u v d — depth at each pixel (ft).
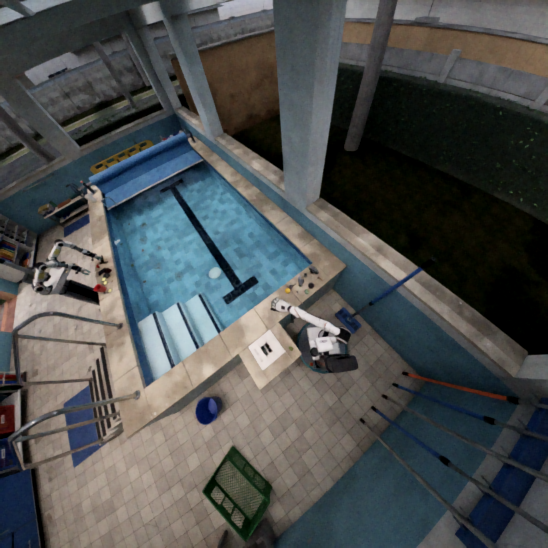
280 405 6.810
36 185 12.339
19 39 4.546
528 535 1.802
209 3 4.252
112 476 6.009
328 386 6.956
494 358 3.617
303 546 4.078
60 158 12.468
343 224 6.003
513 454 2.532
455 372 4.912
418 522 2.955
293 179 6.199
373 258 5.235
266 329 5.758
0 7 4.078
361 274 6.166
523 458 2.402
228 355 5.478
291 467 5.817
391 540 2.976
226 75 15.002
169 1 5.571
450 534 2.443
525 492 2.183
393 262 5.096
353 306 8.222
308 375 7.232
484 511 2.185
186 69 7.874
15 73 8.405
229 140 10.023
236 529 4.620
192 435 6.565
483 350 3.732
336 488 5.241
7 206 11.897
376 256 5.257
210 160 11.518
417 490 3.535
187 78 8.402
